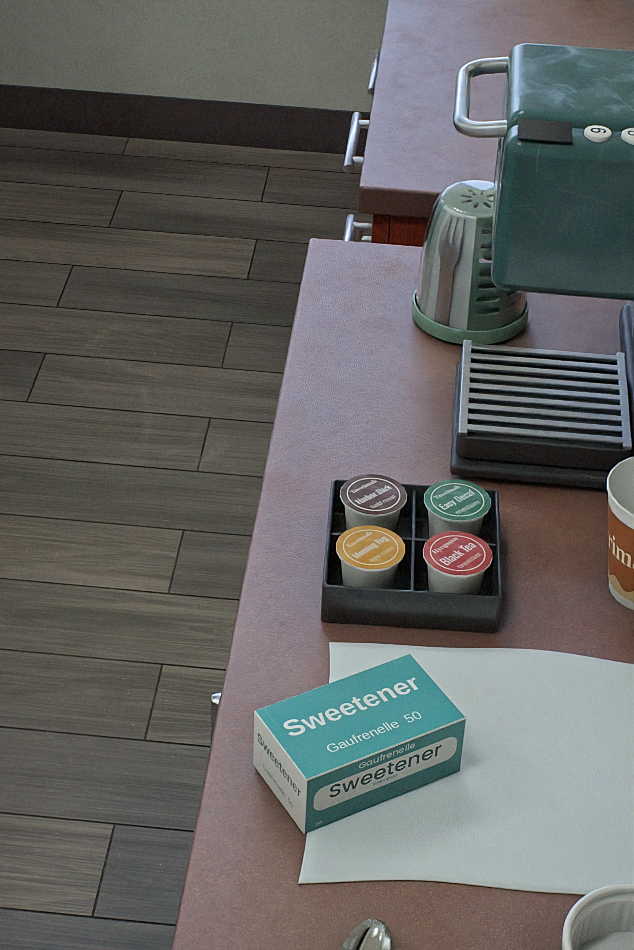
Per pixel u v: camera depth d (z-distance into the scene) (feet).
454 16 7.332
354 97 12.482
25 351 10.609
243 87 12.514
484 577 4.541
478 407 4.891
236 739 4.073
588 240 4.329
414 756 3.897
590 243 4.334
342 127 12.599
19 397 10.231
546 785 3.994
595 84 4.449
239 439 9.994
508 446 4.807
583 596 4.510
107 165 12.464
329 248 5.820
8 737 8.131
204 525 9.384
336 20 12.163
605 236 4.319
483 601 4.324
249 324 10.928
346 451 4.953
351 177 12.462
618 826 3.907
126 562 9.125
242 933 3.645
